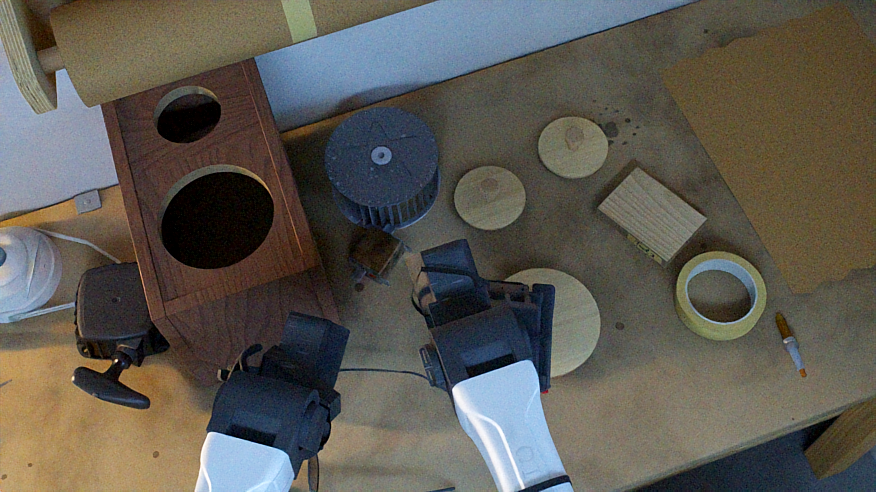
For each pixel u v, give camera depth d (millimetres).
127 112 1097
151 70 942
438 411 1145
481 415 768
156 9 925
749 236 1221
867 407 1568
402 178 1204
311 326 877
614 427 1128
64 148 1204
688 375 1150
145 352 1178
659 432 1124
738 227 1227
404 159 1213
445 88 1332
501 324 809
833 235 1216
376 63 1264
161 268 1015
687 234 1206
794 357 1141
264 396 805
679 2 1371
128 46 924
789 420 1123
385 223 1246
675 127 1291
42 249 1224
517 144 1290
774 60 1325
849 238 1213
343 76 1264
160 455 1137
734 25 1355
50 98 940
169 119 1166
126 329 1159
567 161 1261
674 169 1265
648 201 1227
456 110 1316
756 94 1304
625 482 1102
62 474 1132
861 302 1179
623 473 1106
